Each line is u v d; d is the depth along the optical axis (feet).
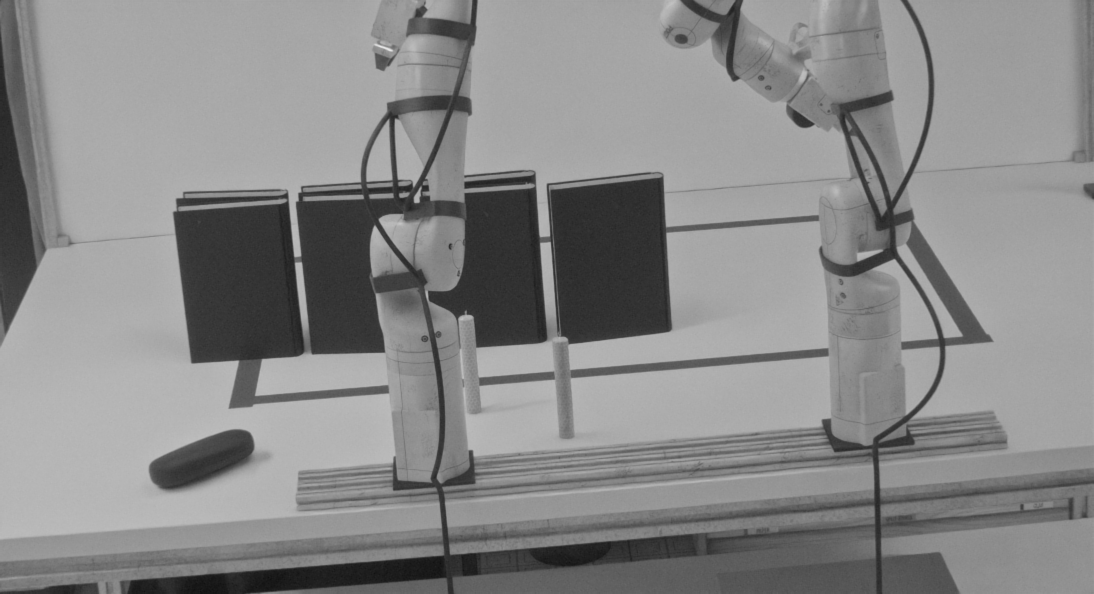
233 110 13.837
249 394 11.439
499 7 13.727
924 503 10.200
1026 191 13.641
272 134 13.892
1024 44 13.936
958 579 14.047
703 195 14.010
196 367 11.853
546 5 13.737
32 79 13.653
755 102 13.971
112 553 10.058
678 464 10.098
